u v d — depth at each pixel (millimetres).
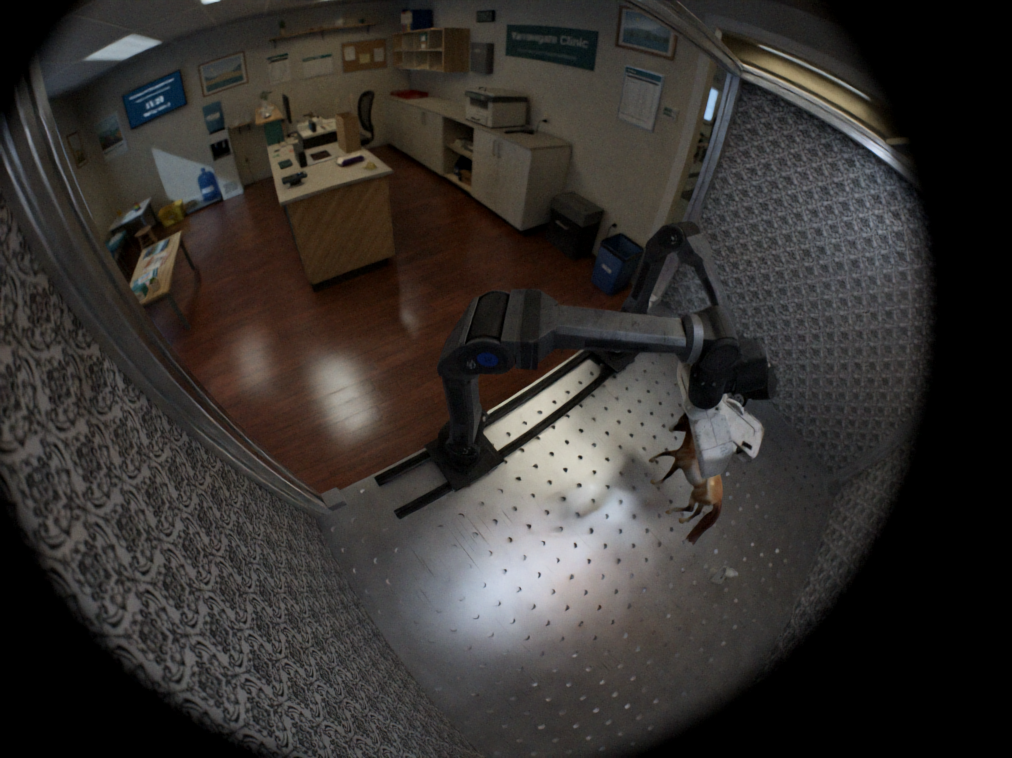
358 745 97
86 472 92
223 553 193
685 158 1677
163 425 215
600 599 438
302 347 2023
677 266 940
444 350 423
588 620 407
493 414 753
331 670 185
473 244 2844
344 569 497
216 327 2114
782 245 579
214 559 174
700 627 327
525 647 380
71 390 106
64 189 101
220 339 2035
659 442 690
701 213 791
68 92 1368
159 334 218
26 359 71
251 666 108
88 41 735
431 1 3056
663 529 527
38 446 62
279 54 3119
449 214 3213
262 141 3830
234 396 1721
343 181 1959
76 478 81
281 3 2185
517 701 289
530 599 458
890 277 282
